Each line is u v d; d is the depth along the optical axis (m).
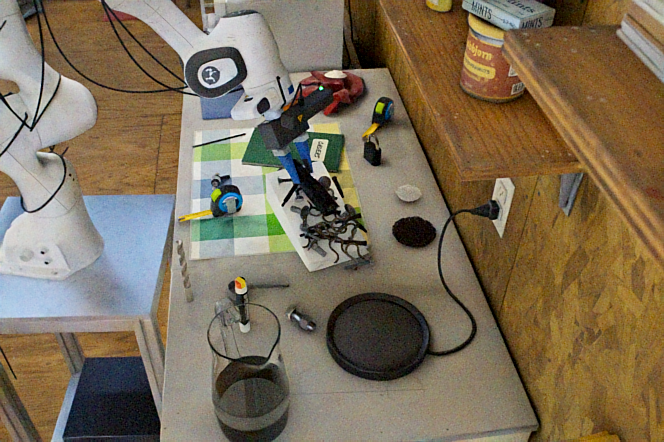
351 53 2.105
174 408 1.027
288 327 1.157
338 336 1.123
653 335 0.713
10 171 1.203
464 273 1.269
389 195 1.450
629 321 0.758
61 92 1.190
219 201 1.346
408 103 1.725
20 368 2.152
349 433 1.000
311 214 1.317
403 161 1.550
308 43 1.842
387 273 1.264
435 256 1.303
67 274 1.365
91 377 1.836
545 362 0.997
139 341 1.350
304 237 1.284
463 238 1.351
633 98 0.345
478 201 1.243
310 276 1.254
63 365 2.165
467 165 0.706
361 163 1.540
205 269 1.263
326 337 1.122
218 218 1.377
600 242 0.810
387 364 1.081
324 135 1.610
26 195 1.267
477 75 0.795
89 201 1.561
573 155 0.724
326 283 1.241
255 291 1.221
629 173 0.293
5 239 1.359
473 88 0.809
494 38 0.756
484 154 0.722
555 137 0.752
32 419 2.009
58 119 1.194
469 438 1.014
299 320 1.149
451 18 1.000
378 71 1.890
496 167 0.707
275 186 1.362
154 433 1.707
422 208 1.418
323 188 1.262
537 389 1.035
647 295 0.719
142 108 3.413
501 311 1.166
